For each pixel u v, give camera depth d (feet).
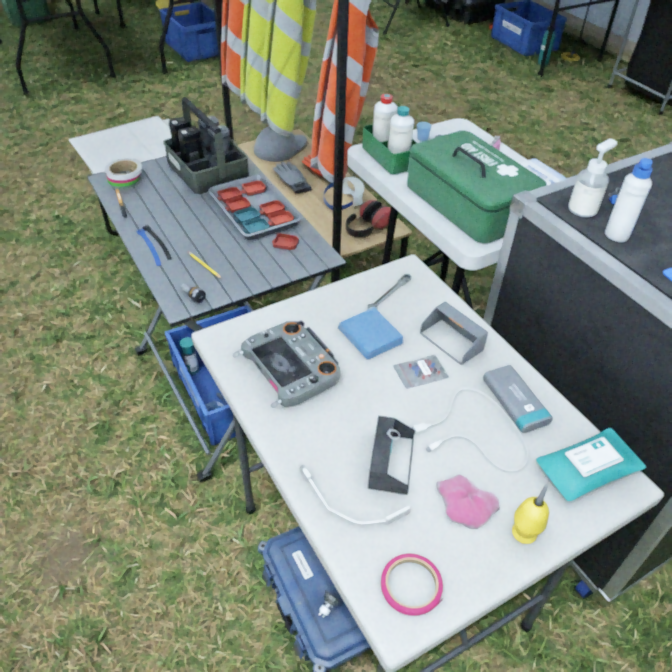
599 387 4.477
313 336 4.527
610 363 4.307
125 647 5.300
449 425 4.130
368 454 3.960
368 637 3.226
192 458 6.627
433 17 15.690
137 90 12.621
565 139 11.601
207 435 6.835
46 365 7.480
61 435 6.789
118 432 6.835
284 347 4.438
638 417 4.249
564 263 4.365
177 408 7.081
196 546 5.948
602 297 4.169
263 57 7.812
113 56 13.775
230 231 5.546
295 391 4.148
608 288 4.098
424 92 12.826
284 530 6.084
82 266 8.764
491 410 4.224
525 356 5.091
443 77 13.357
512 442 4.047
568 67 13.877
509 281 4.946
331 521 3.635
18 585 5.598
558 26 14.104
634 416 4.278
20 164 10.595
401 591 3.359
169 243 5.414
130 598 5.590
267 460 3.918
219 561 5.851
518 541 3.572
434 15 15.970
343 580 3.394
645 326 3.940
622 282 3.975
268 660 5.258
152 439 6.782
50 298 8.295
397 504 3.720
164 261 5.238
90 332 7.877
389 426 3.886
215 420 6.482
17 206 9.739
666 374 3.923
